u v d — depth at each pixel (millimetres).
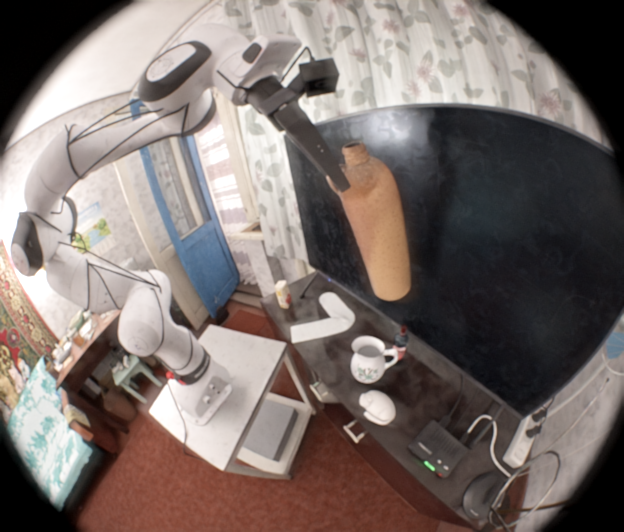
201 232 1664
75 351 720
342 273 705
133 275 343
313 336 683
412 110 234
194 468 819
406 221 385
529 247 180
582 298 102
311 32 349
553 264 146
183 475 766
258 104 187
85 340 801
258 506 652
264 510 633
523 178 145
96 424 717
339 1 195
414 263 418
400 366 533
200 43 101
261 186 954
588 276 86
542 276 170
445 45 225
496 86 226
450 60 267
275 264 1608
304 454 902
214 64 134
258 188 1005
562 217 109
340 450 892
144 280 360
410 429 385
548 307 169
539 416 204
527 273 196
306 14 282
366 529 488
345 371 561
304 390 872
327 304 796
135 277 355
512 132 121
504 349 271
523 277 205
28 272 105
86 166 148
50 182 97
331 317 742
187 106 177
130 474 660
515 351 247
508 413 302
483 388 340
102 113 711
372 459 547
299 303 833
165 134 233
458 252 309
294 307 819
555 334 159
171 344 379
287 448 829
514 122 109
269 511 629
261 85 167
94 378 1105
